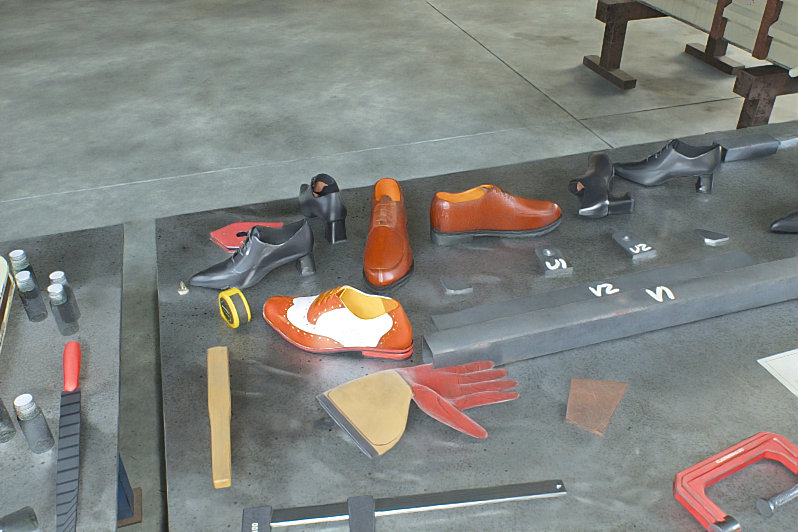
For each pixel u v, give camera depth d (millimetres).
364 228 1600
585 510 987
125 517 1987
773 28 3252
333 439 1096
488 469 1047
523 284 1420
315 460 1063
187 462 1062
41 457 1073
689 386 1183
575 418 1119
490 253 1512
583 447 1079
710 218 1621
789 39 3177
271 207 1680
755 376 1200
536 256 1490
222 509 994
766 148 1860
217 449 1029
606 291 1382
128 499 1962
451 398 1143
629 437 1094
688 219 1618
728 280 1324
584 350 1258
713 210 1650
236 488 1023
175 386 1194
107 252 1530
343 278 1443
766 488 1014
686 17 3852
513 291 1402
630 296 1287
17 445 1092
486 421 1123
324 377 1208
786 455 1034
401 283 1403
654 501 998
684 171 1694
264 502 1003
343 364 1234
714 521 943
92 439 1101
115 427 1121
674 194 1713
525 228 1551
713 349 1257
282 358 1248
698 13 3758
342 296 1277
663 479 1029
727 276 1334
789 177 1778
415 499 987
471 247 1532
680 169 1694
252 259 1385
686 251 1511
